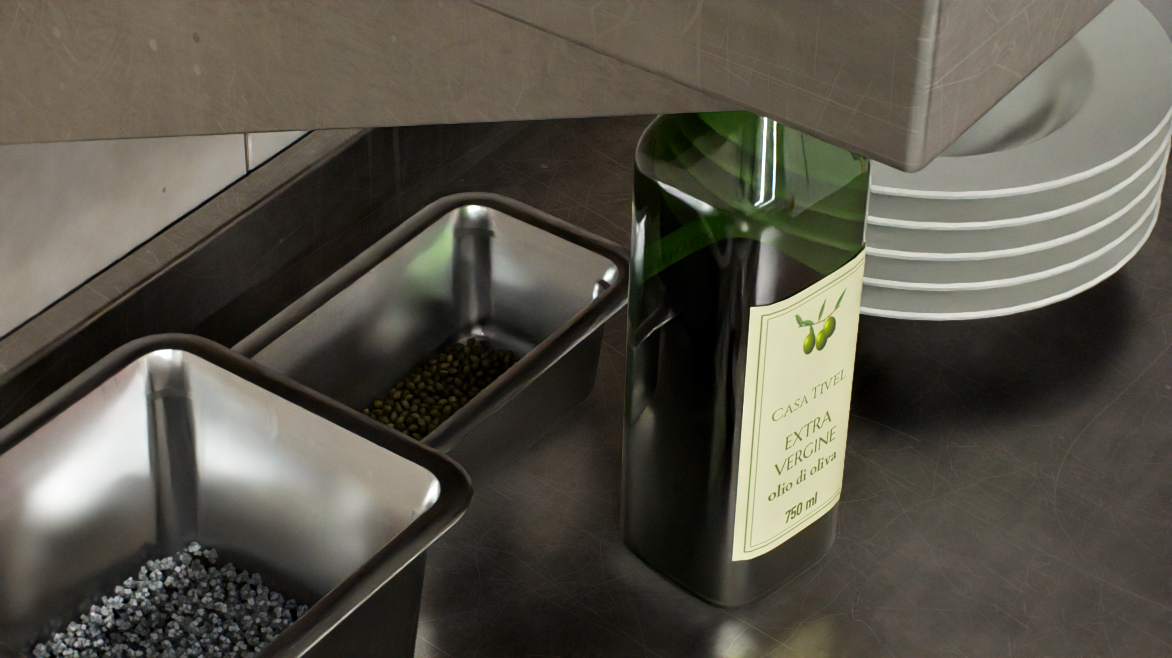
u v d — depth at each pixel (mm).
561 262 1152
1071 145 1156
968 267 1162
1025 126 1212
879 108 580
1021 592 1074
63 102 853
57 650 1015
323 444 999
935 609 1065
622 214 1276
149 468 1041
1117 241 1175
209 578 1060
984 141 1206
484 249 1172
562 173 1302
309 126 789
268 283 1199
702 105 693
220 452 1034
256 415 1014
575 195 1287
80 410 1000
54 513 1003
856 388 1175
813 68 585
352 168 1220
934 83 572
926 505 1114
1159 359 1196
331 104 778
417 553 936
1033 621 1061
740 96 602
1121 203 1171
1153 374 1187
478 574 1075
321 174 1201
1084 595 1073
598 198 1286
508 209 1163
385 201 1253
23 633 1009
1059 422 1159
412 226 1151
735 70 599
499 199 1169
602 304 1110
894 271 1157
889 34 569
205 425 1032
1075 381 1182
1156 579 1082
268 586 1052
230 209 1167
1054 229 1156
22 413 1089
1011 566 1086
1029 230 1157
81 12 826
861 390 1174
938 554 1091
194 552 1063
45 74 852
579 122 1338
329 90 776
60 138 864
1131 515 1112
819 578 1078
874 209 1138
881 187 1121
